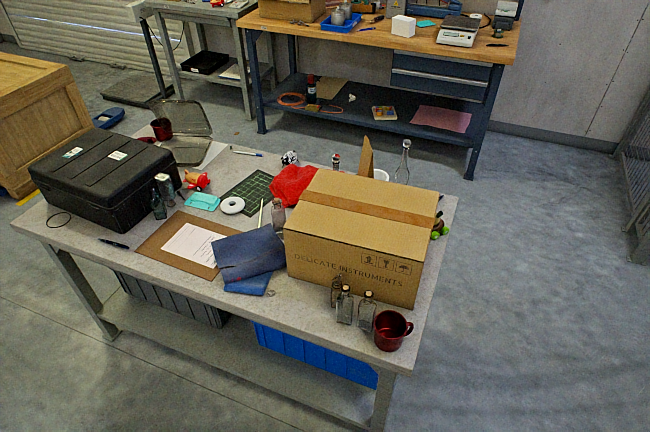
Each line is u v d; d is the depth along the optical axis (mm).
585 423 1731
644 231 2567
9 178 2724
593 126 3120
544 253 2439
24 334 2065
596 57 2830
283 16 2823
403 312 1205
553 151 3226
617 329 2060
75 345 2018
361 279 1191
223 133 3460
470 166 2899
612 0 2601
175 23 3902
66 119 3018
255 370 1686
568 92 3037
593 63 2859
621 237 2531
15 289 2273
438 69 2557
